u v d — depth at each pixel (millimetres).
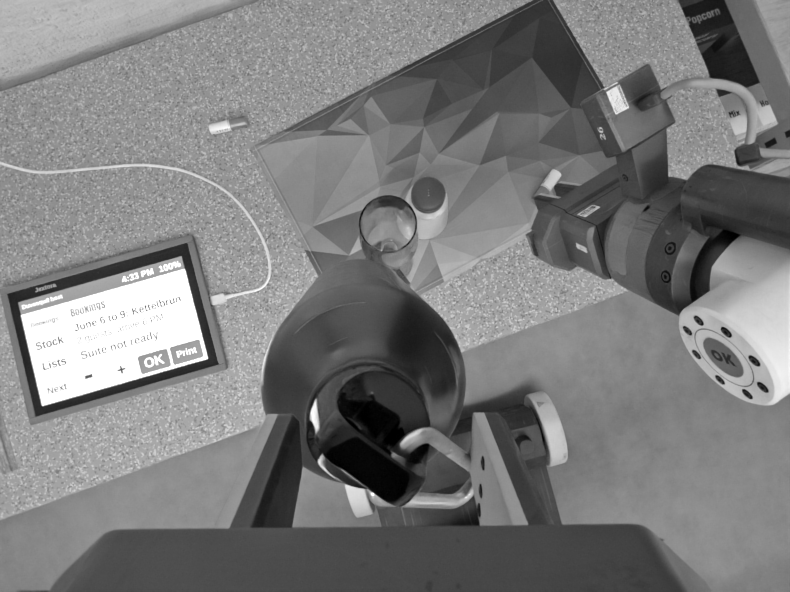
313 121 703
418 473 127
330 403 133
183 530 88
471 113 703
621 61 709
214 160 703
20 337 678
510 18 712
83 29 689
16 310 681
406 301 181
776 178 275
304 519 1546
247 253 694
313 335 173
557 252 444
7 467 674
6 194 701
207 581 79
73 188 701
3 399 682
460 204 694
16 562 1542
